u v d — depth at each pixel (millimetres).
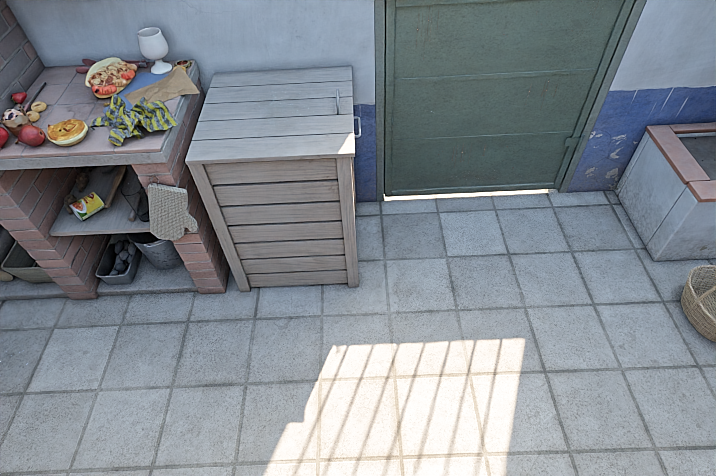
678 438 1675
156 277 2193
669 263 2172
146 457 1707
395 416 1765
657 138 2112
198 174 1612
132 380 1905
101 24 1765
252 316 2078
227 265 2207
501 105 2091
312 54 1873
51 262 1952
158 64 1800
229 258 1970
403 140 2219
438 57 1910
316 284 2177
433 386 1835
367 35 1819
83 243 2083
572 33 1848
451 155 2302
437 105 2082
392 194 2479
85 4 1709
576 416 1738
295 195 1716
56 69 1863
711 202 1887
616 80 1997
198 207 1853
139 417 1804
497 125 2173
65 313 2131
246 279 2095
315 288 2163
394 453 1680
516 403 1778
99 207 1890
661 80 2002
